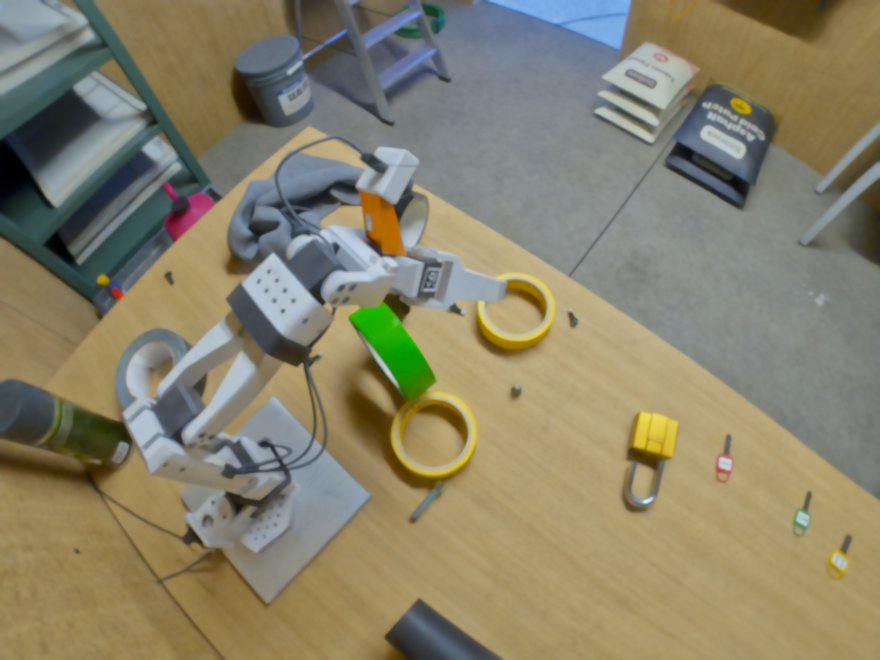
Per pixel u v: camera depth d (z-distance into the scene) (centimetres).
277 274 27.9
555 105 201.9
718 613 40.4
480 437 51.4
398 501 49.0
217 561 46.7
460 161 188.9
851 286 152.4
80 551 38.5
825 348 142.3
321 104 213.3
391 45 232.9
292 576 44.9
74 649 28.9
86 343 60.4
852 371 137.4
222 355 29.4
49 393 40.4
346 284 28.0
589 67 215.1
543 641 41.4
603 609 42.3
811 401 134.7
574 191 178.5
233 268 63.7
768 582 41.0
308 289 27.6
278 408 53.2
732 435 48.9
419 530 47.5
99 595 35.6
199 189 140.2
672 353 53.9
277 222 59.3
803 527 42.9
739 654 38.2
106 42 86.8
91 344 60.2
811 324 146.9
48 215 102.8
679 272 160.0
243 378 27.2
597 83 208.8
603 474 48.6
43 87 83.5
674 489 47.0
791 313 149.6
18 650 26.2
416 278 33.6
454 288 35.9
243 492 37.2
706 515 45.4
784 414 134.0
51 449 40.6
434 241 63.1
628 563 44.2
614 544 45.2
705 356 145.6
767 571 41.6
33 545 33.8
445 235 63.4
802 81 155.1
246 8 172.5
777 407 135.4
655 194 176.1
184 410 27.2
